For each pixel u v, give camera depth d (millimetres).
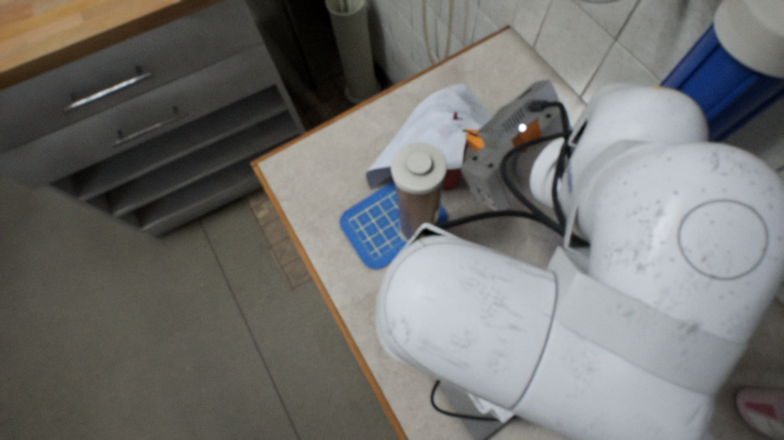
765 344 635
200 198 1586
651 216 174
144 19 869
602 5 657
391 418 625
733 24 389
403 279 209
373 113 826
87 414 1454
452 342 193
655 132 269
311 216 752
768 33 365
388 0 1396
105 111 1025
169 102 1093
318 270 714
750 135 559
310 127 1841
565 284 194
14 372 1520
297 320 1534
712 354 167
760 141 551
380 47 1722
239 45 1046
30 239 1712
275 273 1604
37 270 1660
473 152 782
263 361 1487
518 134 428
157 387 1474
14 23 871
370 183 752
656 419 175
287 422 1410
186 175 1446
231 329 1535
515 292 195
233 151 1472
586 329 182
